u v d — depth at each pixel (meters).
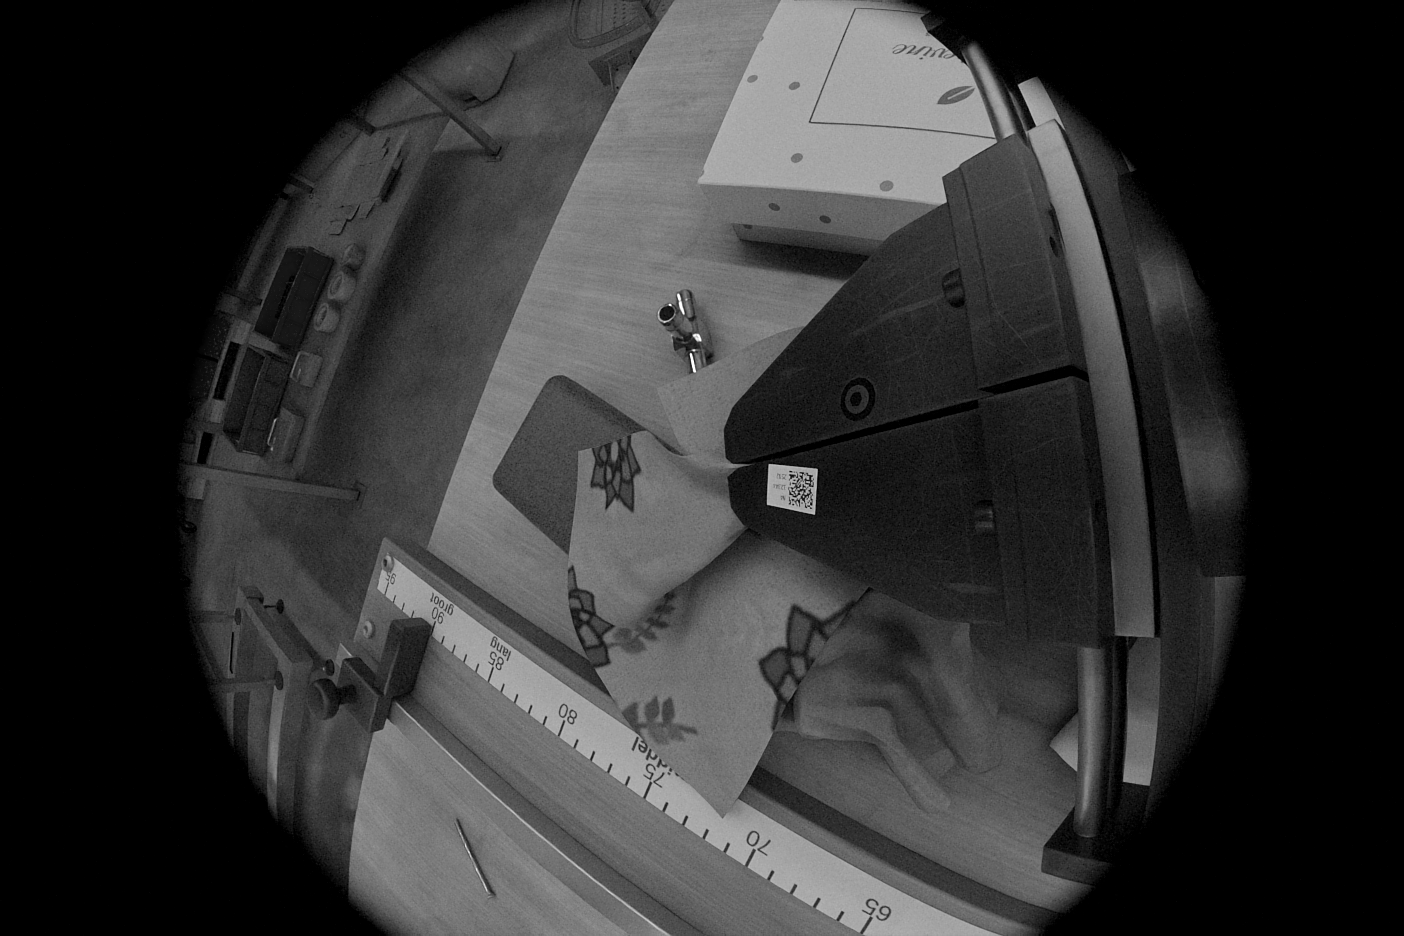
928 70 0.157
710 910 0.176
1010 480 0.061
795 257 0.217
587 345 0.256
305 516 1.913
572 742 0.208
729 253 0.230
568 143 1.562
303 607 1.851
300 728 1.614
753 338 0.220
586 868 0.188
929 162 0.154
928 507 0.079
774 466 0.110
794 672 0.141
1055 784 0.155
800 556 0.147
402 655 0.236
